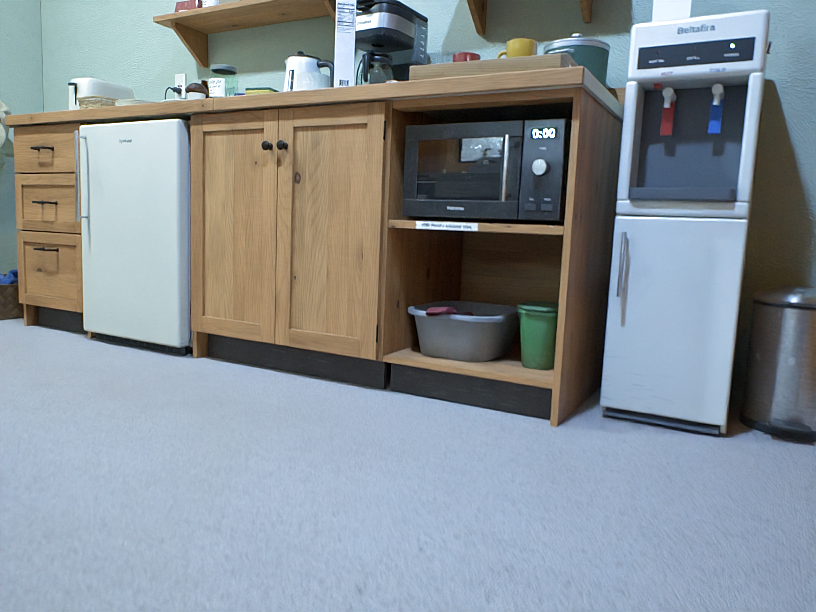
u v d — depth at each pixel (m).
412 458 1.368
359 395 1.863
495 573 0.920
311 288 1.970
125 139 2.274
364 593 0.855
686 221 1.585
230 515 1.066
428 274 2.092
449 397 1.836
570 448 1.477
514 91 1.614
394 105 1.785
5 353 2.214
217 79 2.169
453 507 1.134
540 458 1.402
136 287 2.316
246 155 2.052
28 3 3.351
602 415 1.763
